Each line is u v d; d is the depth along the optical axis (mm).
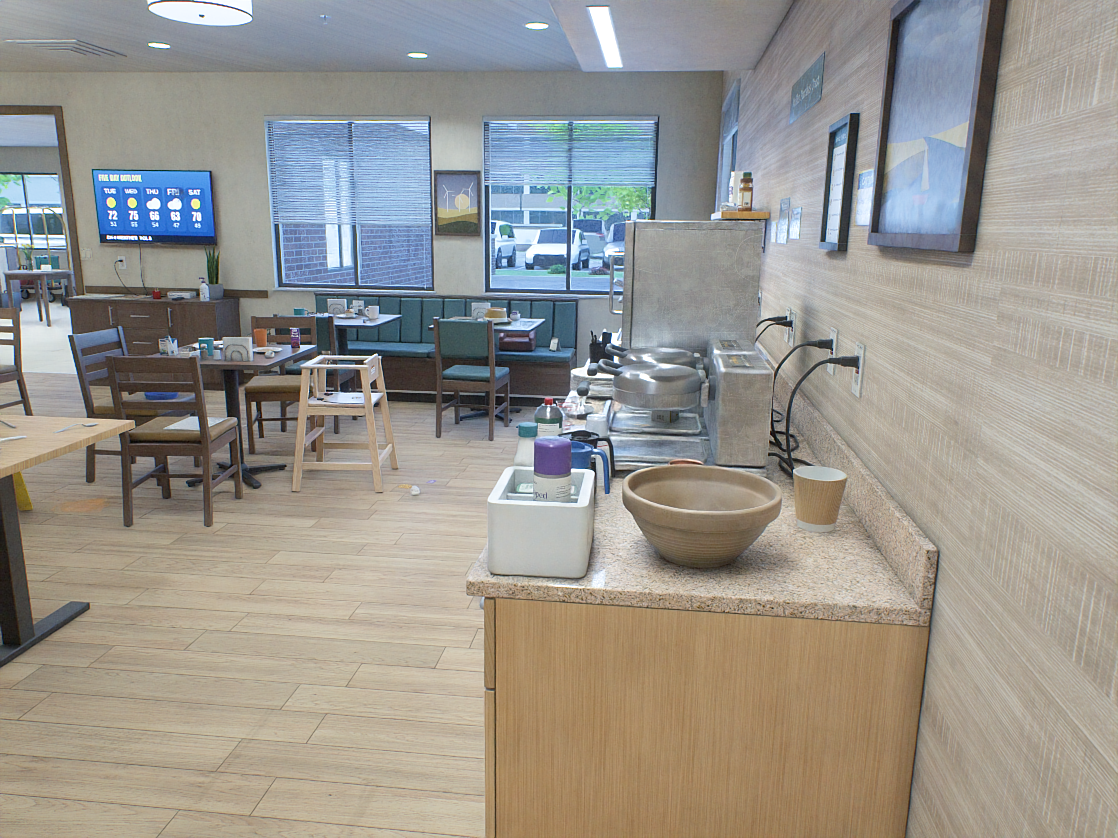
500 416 6511
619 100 6942
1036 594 969
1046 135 993
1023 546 1007
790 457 1903
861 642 1337
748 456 1936
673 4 3119
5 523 2840
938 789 1261
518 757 1460
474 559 3809
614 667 1399
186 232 7556
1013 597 1029
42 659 2903
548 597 1385
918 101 1471
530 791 1472
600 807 1463
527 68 6864
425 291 7500
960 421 1228
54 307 14380
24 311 13687
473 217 7292
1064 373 924
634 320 2454
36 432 2964
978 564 1141
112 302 7435
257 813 2161
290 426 6251
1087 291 883
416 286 7571
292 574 3622
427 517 4348
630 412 2464
